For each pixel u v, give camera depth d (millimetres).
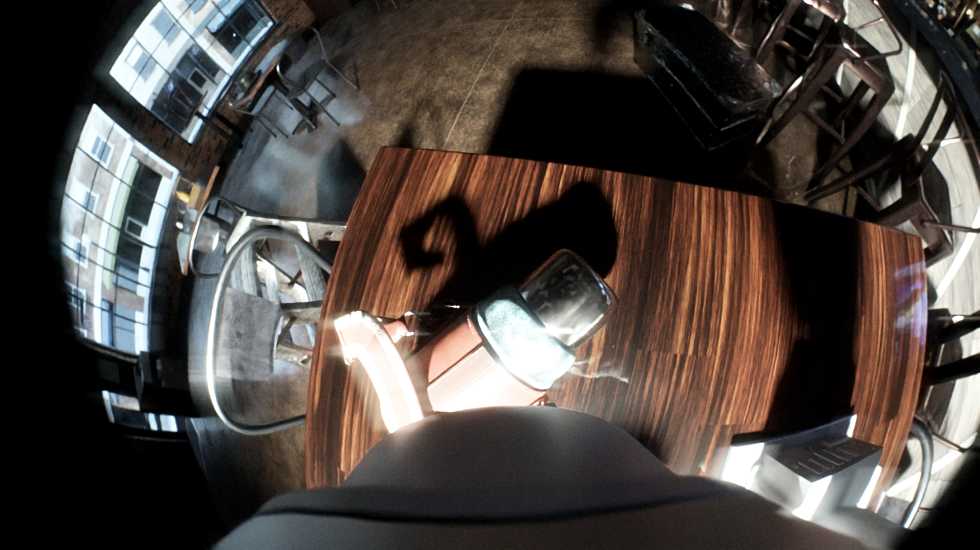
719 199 239
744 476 123
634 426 175
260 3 2168
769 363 171
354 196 1482
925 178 291
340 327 162
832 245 194
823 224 205
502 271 245
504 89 1600
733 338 189
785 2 1011
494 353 146
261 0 2121
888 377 106
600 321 164
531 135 1427
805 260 197
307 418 198
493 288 240
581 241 245
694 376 183
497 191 278
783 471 94
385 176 313
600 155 1319
